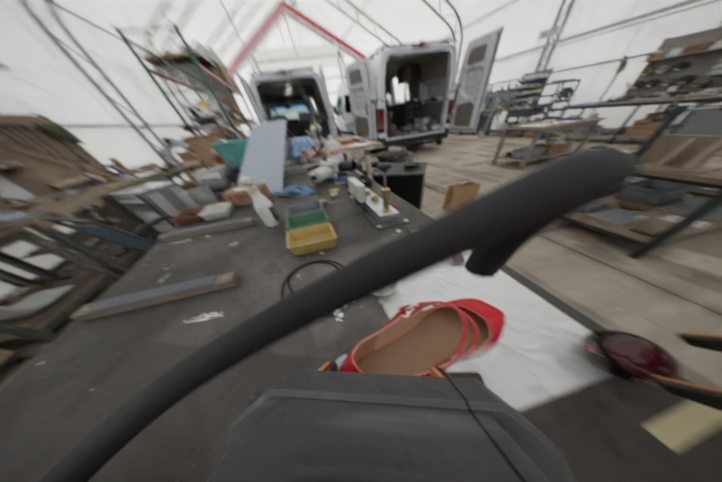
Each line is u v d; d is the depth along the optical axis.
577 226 1.842
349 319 0.410
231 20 7.417
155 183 2.229
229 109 6.215
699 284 1.207
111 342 0.430
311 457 0.050
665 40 3.465
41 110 2.682
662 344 0.963
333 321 0.410
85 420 0.311
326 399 0.077
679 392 0.205
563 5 4.456
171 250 0.756
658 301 1.147
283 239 0.727
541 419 0.253
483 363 0.313
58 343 0.444
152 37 5.443
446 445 0.055
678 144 1.156
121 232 1.118
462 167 3.887
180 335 0.425
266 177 1.330
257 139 1.600
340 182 1.238
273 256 0.640
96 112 3.470
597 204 1.762
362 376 0.094
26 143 2.097
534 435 0.066
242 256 0.662
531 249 1.648
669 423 0.237
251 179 0.711
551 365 0.300
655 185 1.863
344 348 0.360
